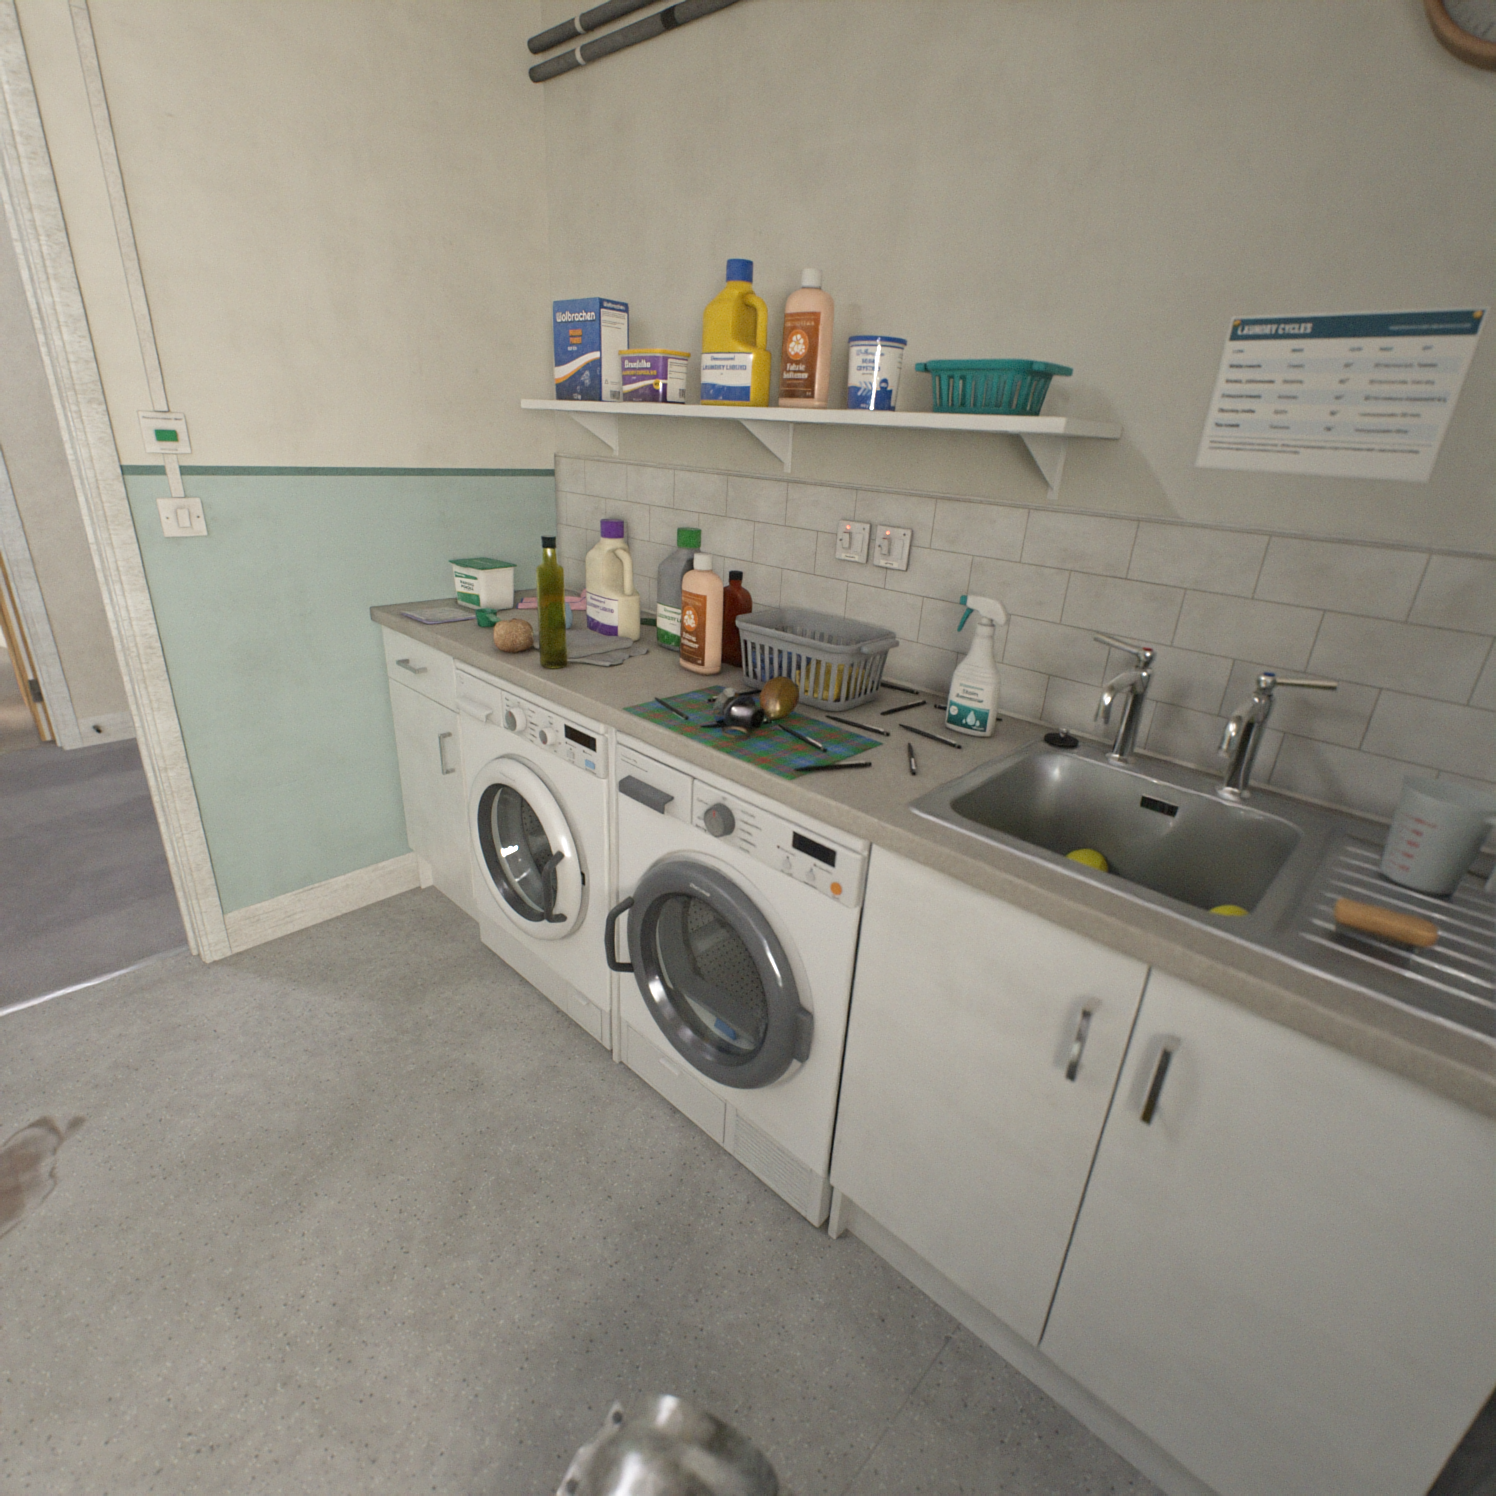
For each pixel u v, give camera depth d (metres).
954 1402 1.256
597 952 1.815
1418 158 1.041
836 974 1.295
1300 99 1.106
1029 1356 1.280
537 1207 1.526
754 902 1.409
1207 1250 0.967
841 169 1.594
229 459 1.851
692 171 1.847
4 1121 1.638
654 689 1.639
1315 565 1.212
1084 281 1.344
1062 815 1.451
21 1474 1.108
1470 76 0.994
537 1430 1.190
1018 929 1.041
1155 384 1.309
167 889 2.440
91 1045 1.841
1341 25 1.061
